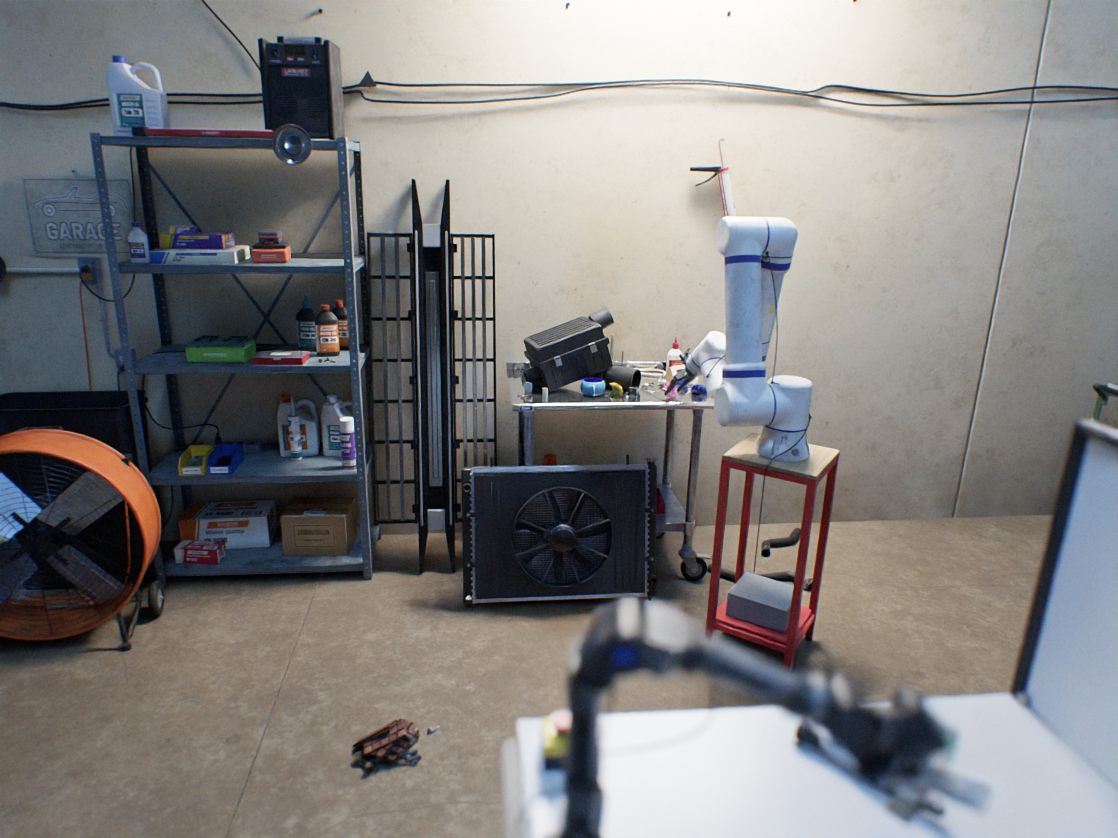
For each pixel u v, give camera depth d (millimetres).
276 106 3056
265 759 2494
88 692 2786
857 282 3908
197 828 2223
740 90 3562
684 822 1188
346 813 2292
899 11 3529
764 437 2878
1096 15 3627
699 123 3588
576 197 3632
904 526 4283
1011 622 3364
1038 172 3833
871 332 3999
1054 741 1372
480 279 3557
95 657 2986
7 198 3368
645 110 3545
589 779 953
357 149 3354
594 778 953
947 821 1196
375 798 2351
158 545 3443
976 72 3650
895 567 3827
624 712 2756
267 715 2696
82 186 3374
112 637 3116
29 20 3170
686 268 3792
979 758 1330
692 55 3494
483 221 3620
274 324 3661
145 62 3266
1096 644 1307
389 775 2442
